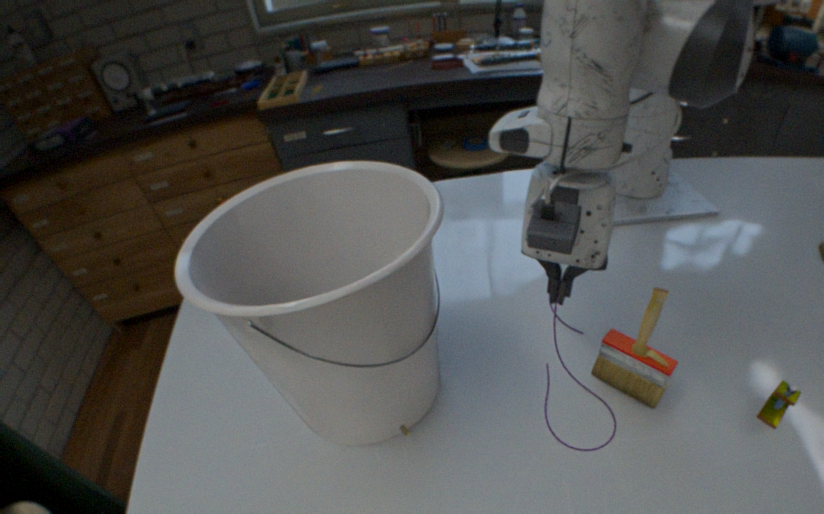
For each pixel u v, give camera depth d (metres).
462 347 0.648
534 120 0.358
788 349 0.642
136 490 0.518
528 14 1.595
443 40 1.561
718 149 1.790
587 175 0.402
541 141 0.364
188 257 0.374
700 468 0.525
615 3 0.259
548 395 0.594
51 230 1.363
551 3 0.276
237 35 1.404
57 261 1.473
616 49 0.286
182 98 1.322
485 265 0.764
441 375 0.618
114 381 1.696
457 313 0.692
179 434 0.569
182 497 0.512
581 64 0.297
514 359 0.633
